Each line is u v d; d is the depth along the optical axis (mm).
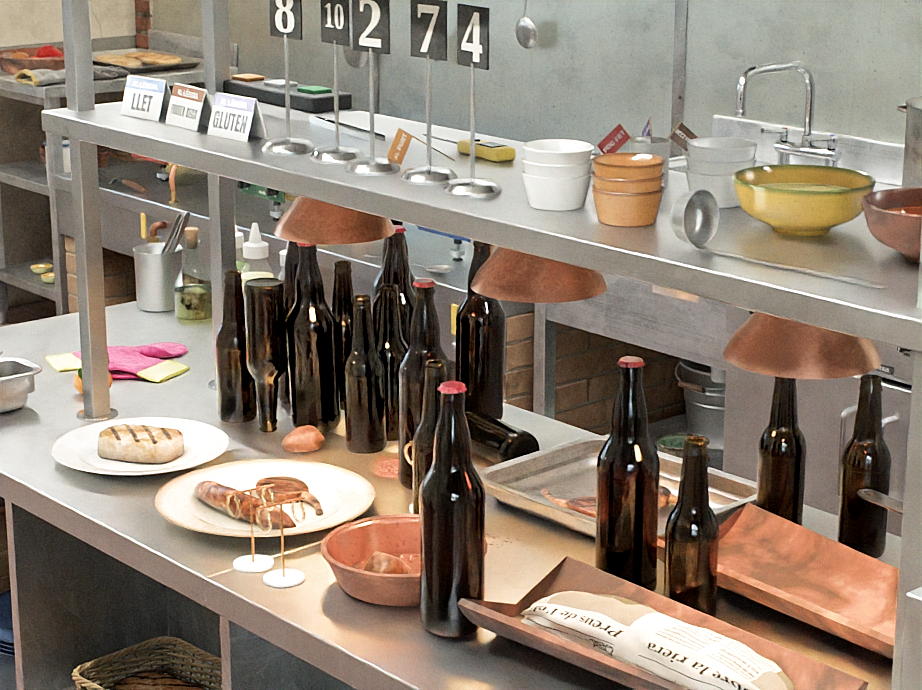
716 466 4839
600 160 2103
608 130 5440
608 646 2059
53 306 7124
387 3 2306
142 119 2751
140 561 2463
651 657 2019
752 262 1917
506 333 4805
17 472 2715
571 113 5540
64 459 2708
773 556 2357
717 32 5074
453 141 2527
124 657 2838
